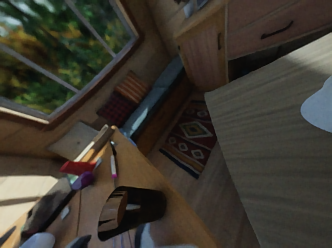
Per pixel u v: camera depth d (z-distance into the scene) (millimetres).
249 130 255
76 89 1289
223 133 283
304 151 200
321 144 198
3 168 987
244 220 701
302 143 207
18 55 1065
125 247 285
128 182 394
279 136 224
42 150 1210
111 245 308
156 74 1801
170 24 1460
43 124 1143
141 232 124
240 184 212
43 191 932
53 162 1237
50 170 1128
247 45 847
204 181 907
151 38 1596
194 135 1213
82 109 1287
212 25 865
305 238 165
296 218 172
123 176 427
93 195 461
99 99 1360
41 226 494
